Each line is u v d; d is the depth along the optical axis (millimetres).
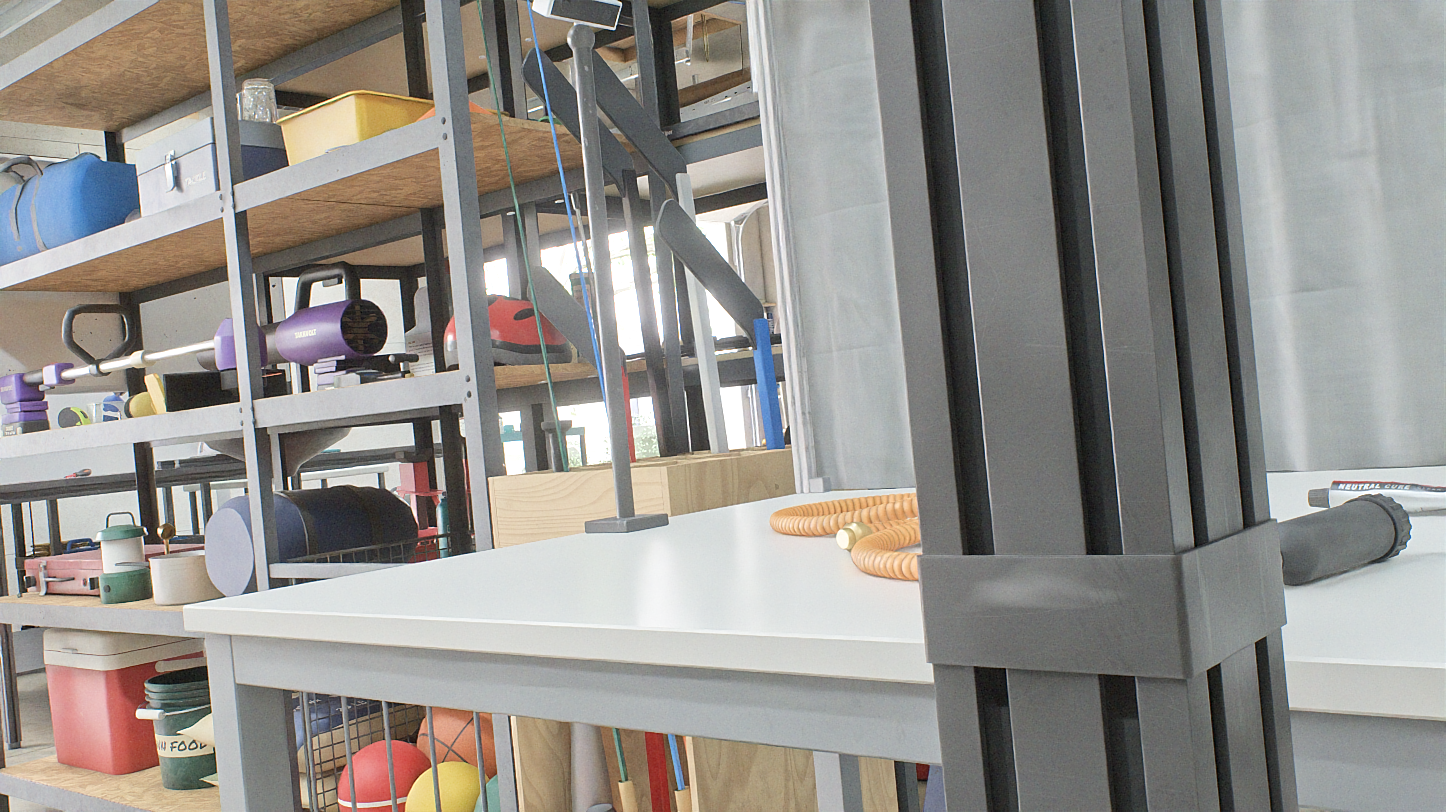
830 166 1551
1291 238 1213
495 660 764
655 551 1048
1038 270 282
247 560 2519
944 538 301
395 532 2748
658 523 1279
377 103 2298
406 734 2664
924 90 305
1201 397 284
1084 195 284
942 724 304
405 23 2776
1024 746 291
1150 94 275
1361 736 462
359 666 852
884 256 1519
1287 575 603
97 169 3066
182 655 3237
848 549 900
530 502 1942
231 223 2425
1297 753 476
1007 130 285
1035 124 281
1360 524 628
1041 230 281
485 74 3421
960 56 291
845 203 1539
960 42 291
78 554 3351
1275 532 309
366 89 3467
